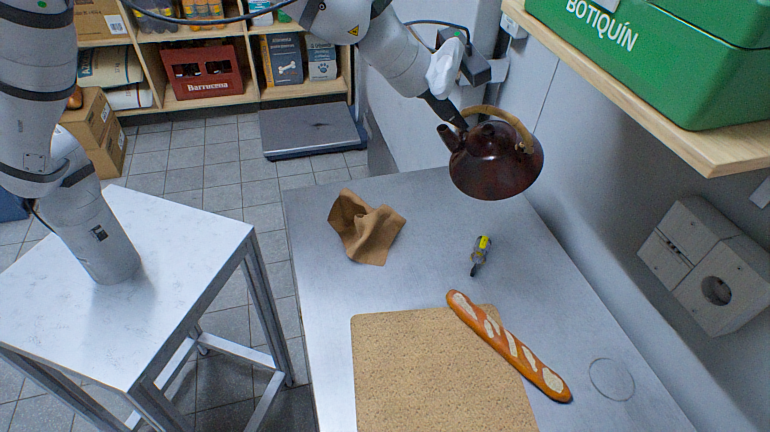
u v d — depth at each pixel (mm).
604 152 746
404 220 851
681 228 575
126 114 2505
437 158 1315
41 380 943
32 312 780
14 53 467
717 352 600
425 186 995
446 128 821
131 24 2214
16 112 527
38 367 935
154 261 872
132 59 2492
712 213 558
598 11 432
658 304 687
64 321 770
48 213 689
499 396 651
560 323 750
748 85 339
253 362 1475
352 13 481
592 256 822
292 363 1604
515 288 800
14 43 459
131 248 832
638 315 732
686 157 360
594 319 758
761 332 536
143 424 1435
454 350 702
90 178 710
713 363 609
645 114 393
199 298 819
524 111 963
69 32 486
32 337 746
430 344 708
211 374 1563
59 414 1447
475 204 958
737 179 534
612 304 790
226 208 2168
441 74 584
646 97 394
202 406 1483
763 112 370
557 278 820
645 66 390
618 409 648
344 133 2517
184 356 1466
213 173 2355
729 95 341
